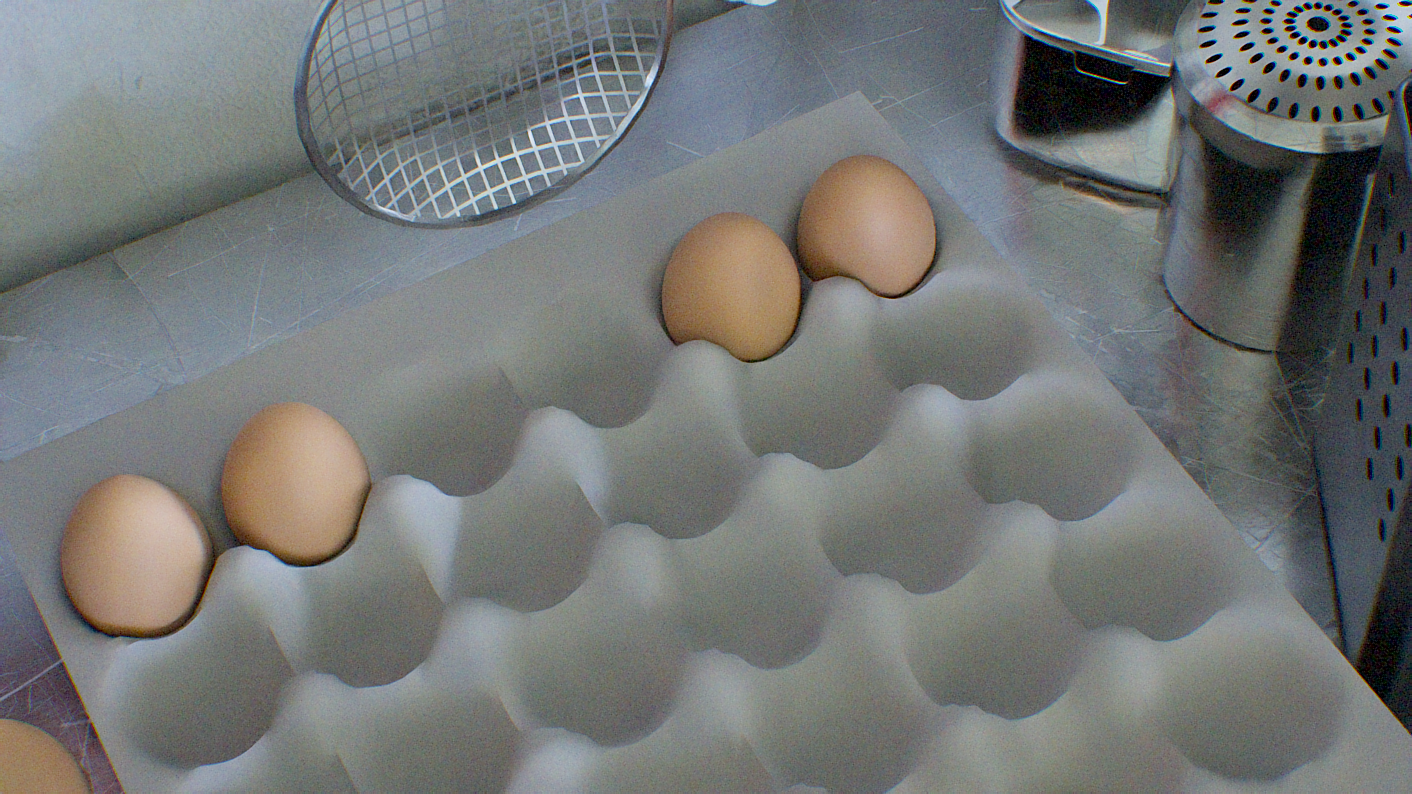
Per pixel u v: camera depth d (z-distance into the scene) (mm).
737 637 725
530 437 728
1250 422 769
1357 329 730
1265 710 696
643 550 700
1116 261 812
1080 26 793
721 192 796
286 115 861
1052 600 699
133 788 675
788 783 684
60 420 796
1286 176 725
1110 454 736
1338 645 719
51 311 824
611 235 788
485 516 738
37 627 747
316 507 712
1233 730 697
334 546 725
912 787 667
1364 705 670
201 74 830
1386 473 658
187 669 715
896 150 803
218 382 760
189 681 717
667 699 696
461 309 772
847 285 752
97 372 807
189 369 805
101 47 803
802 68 874
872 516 739
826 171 766
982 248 776
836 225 757
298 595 718
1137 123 804
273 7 824
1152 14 794
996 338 773
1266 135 712
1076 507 743
